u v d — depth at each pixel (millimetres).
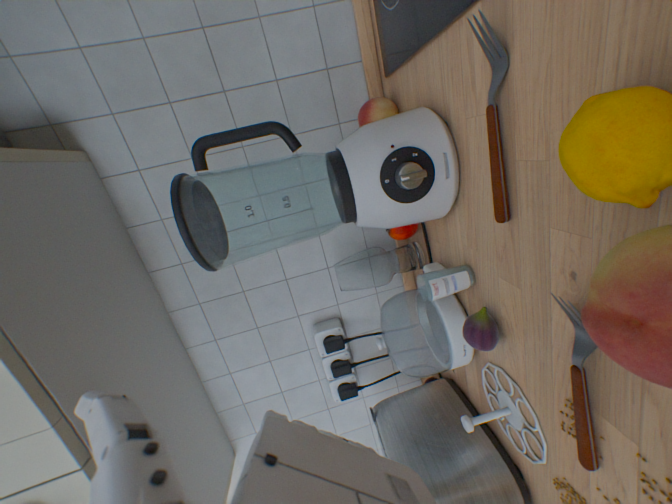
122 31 536
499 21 284
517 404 435
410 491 129
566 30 227
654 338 150
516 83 283
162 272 664
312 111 619
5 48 522
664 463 251
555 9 232
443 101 411
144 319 604
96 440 118
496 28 290
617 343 165
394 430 597
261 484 96
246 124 606
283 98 604
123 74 553
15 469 390
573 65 228
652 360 153
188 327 711
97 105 560
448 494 482
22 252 403
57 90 546
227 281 694
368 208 422
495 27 291
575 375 289
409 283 764
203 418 722
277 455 115
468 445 534
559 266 291
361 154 404
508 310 395
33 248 419
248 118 604
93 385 450
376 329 797
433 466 517
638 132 162
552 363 341
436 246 570
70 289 456
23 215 420
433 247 586
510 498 475
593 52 213
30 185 443
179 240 650
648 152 161
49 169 484
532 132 279
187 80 570
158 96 570
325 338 728
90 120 565
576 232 262
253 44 570
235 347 746
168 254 655
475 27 316
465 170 403
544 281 316
